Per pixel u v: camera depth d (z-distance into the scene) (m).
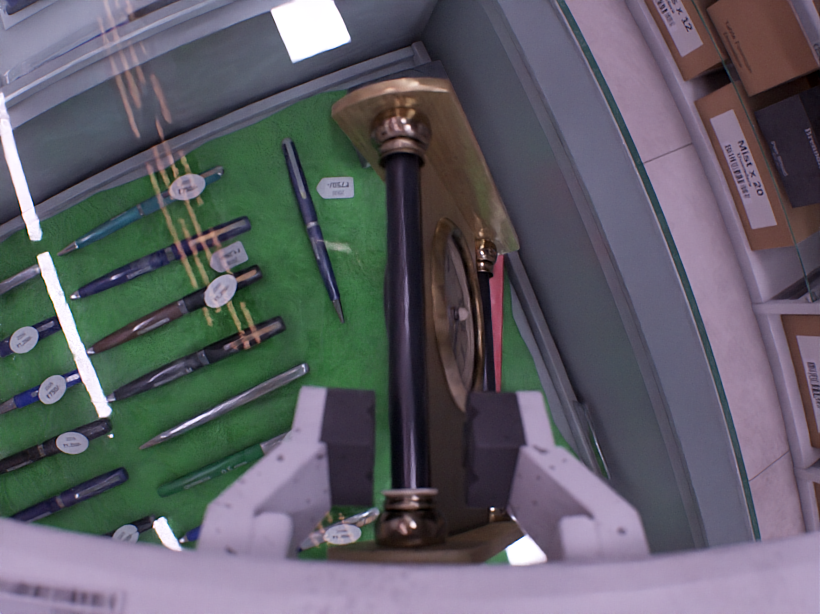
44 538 0.076
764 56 0.985
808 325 1.195
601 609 0.071
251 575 0.075
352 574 0.076
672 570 0.075
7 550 0.072
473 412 0.118
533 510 0.109
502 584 0.075
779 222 1.143
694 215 1.295
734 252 1.313
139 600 0.069
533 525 0.110
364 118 0.147
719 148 1.237
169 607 0.069
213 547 0.086
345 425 0.112
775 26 0.920
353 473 0.113
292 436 0.109
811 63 0.883
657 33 1.241
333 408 0.116
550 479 0.102
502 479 0.113
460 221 0.196
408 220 0.137
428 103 0.141
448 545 0.118
